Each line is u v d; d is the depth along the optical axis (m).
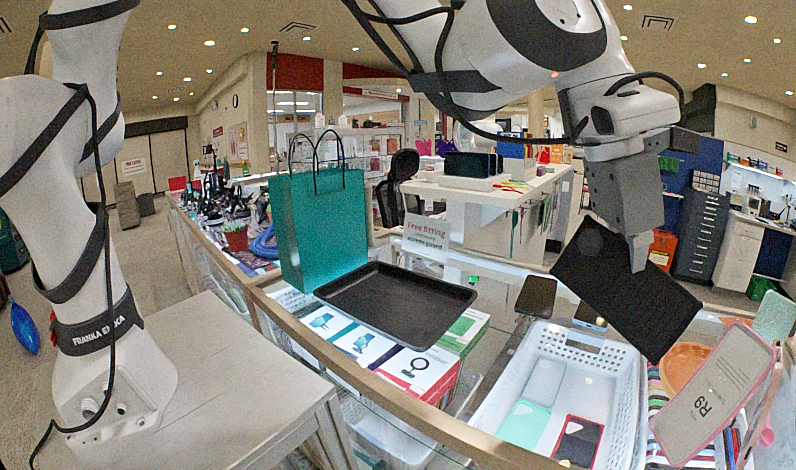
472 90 0.208
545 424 0.378
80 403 0.114
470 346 0.587
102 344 0.156
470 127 0.232
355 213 0.604
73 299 0.134
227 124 6.210
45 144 0.087
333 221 0.562
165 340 0.322
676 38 2.374
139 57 3.002
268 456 0.210
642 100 0.138
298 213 0.493
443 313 0.469
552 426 0.372
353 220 0.603
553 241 2.981
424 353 0.517
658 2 1.758
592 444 0.306
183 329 0.358
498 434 0.377
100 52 0.130
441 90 0.238
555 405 0.417
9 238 1.422
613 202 0.212
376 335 0.574
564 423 0.362
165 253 3.022
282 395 0.271
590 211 4.818
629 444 0.227
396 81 6.707
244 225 0.743
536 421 0.389
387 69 7.448
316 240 0.536
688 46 2.399
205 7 2.407
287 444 0.234
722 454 0.117
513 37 0.141
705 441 0.095
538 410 0.412
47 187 0.099
